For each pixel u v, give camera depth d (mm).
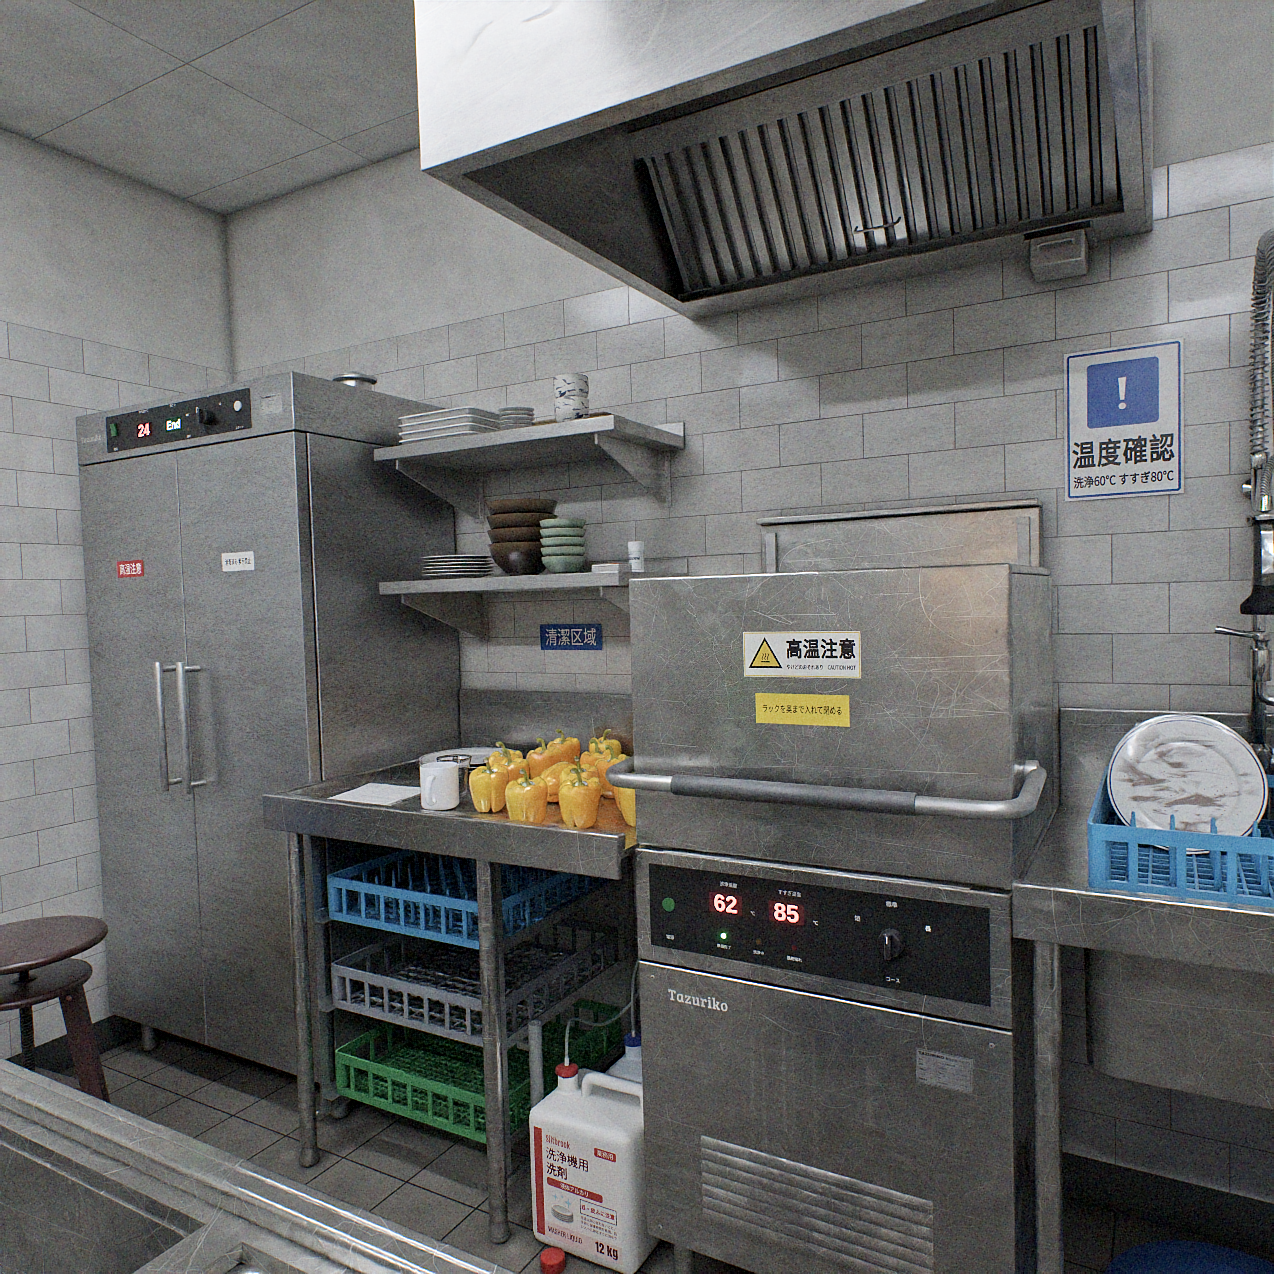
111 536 2566
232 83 2321
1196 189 1751
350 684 2334
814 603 1489
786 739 1525
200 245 3020
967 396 1973
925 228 1897
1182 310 1772
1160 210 1781
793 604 1507
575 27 1302
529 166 1683
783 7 1153
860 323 2076
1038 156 1741
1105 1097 1914
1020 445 1926
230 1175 702
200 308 3020
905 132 1795
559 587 2104
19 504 2540
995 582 1352
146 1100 2463
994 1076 1384
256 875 2340
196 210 3008
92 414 2579
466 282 2616
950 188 1846
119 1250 730
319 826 2009
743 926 1570
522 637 2586
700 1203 1645
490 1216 1874
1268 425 1716
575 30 1302
